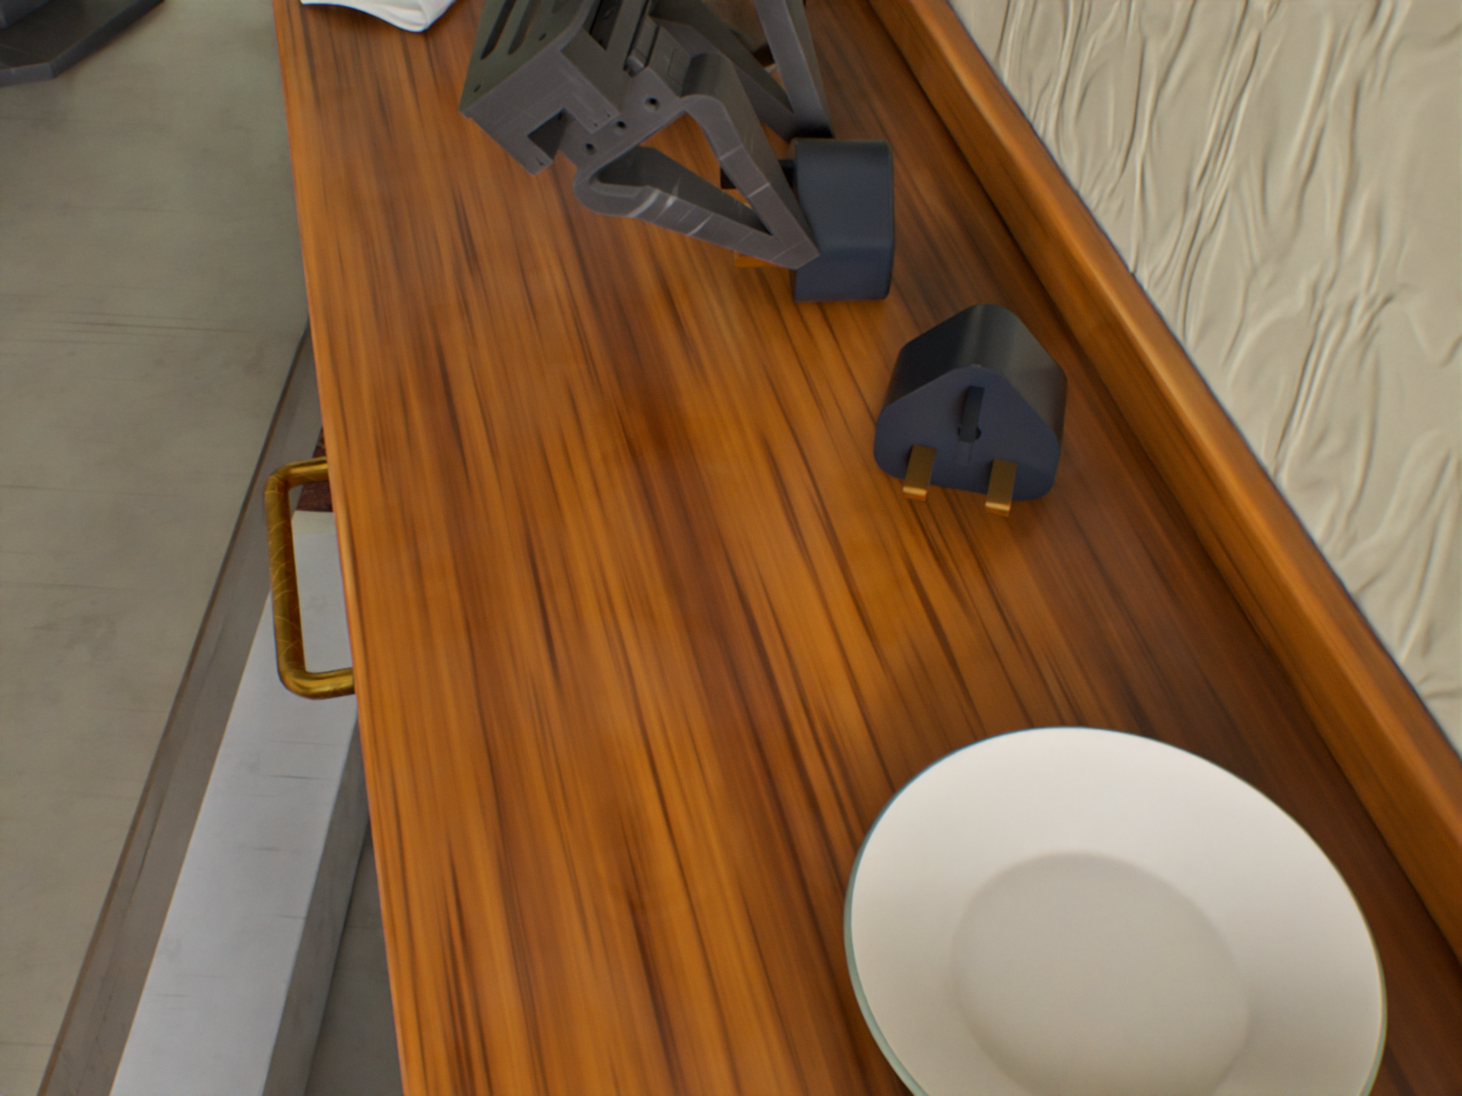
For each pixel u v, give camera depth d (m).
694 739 0.395
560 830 0.376
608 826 0.377
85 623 0.553
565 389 0.481
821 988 0.351
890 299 0.515
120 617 0.555
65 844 0.493
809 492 0.454
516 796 0.383
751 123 0.445
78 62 0.796
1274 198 0.404
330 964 1.119
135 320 0.663
